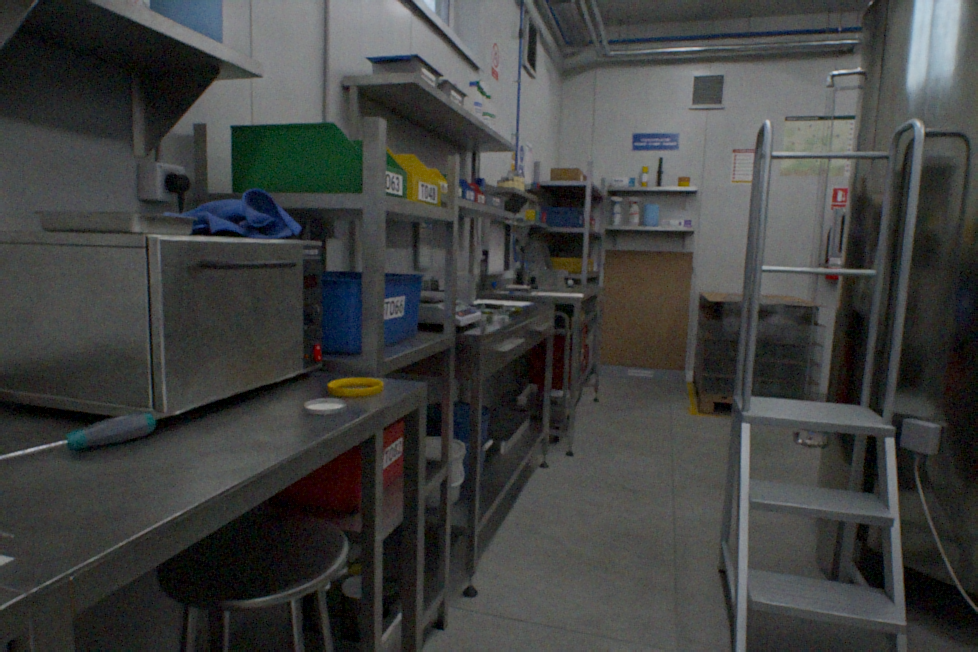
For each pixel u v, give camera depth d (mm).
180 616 1425
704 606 2012
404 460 1206
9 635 436
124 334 830
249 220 1099
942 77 1808
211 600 933
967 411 1776
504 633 1838
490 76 3513
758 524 2650
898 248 1957
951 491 1819
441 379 3058
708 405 4495
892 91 1988
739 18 5225
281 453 771
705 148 5421
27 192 1017
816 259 5279
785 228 5318
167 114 1198
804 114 5175
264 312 1023
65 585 477
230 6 1450
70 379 867
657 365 5668
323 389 1122
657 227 5402
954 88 1776
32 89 1013
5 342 895
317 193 1277
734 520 2685
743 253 5436
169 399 834
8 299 883
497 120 3712
